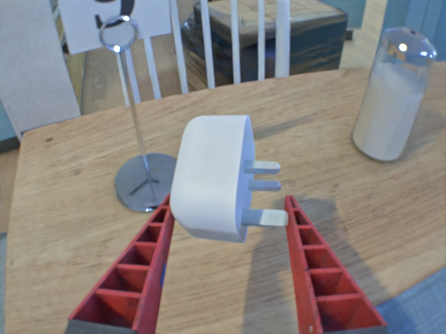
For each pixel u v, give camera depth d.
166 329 0.213
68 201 0.291
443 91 0.424
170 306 0.225
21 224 0.271
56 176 0.313
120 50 0.209
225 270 0.246
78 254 0.253
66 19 0.182
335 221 0.274
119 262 0.127
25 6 0.992
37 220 0.275
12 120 1.303
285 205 0.175
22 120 1.324
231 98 0.396
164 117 0.373
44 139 0.353
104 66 1.927
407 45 0.236
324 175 0.311
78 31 0.190
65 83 1.286
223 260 0.252
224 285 0.237
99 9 0.185
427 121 0.371
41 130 0.364
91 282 0.236
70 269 0.243
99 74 1.862
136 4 0.191
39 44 1.122
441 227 0.262
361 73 0.444
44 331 0.203
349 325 0.116
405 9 0.981
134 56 1.996
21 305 0.216
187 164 0.158
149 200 0.284
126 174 0.303
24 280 0.232
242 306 0.225
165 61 1.931
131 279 0.127
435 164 0.318
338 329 0.119
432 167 0.315
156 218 0.160
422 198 0.287
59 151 0.338
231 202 0.146
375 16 2.599
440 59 1.190
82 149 0.339
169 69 1.863
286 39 0.748
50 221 0.275
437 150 0.334
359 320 0.109
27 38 1.084
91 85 1.781
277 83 0.419
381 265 0.242
